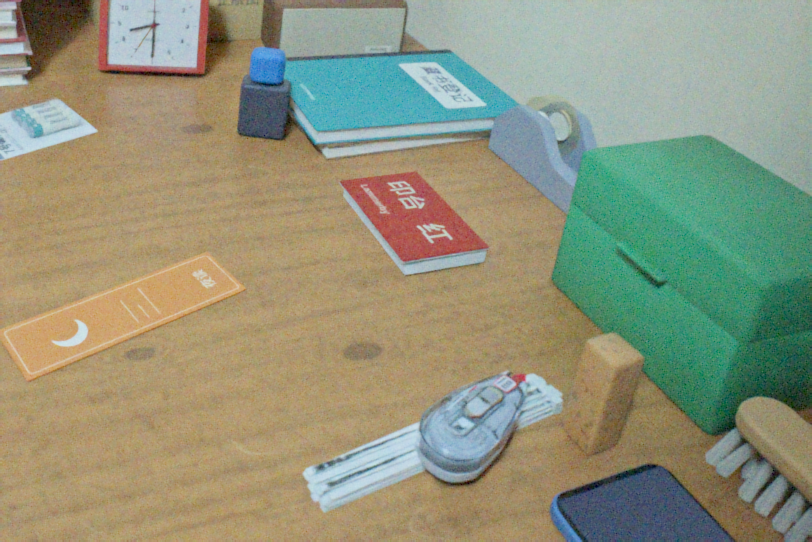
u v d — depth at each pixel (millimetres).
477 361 488
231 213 615
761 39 563
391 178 649
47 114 714
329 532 378
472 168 702
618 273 503
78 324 492
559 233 620
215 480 400
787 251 435
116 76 822
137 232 584
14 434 416
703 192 487
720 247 436
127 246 568
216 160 685
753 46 569
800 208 477
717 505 403
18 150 674
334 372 473
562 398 465
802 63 535
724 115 593
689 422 453
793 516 385
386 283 551
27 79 801
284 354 483
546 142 664
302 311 519
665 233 467
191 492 393
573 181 640
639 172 505
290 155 701
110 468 402
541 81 783
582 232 532
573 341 510
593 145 675
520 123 693
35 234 573
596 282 521
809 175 532
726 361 431
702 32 608
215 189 644
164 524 376
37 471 397
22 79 795
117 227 588
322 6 858
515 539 380
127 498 387
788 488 399
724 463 418
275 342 492
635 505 389
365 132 705
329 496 388
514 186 679
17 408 432
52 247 561
